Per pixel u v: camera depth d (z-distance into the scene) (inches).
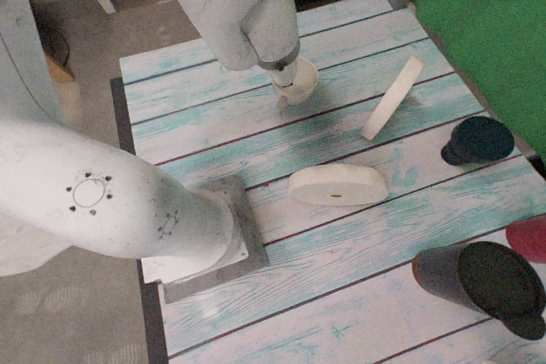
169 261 13.37
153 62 22.48
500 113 20.01
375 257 16.61
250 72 22.03
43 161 6.57
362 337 15.05
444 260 12.97
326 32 23.62
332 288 15.97
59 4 64.64
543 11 16.41
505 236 17.07
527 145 23.65
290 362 14.64
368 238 17.03
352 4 24.86
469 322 15.35
